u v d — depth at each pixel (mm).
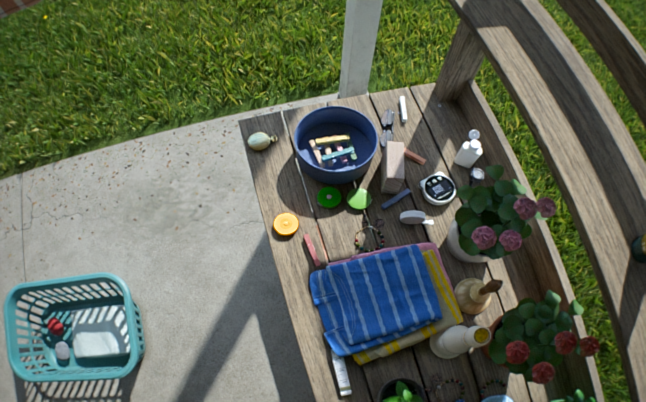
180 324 1679
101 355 1557
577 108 559
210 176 1918
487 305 871
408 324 822
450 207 960
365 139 1013
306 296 889
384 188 941
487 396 805
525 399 799
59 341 1628
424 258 885
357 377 827
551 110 555
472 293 834
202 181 1909
